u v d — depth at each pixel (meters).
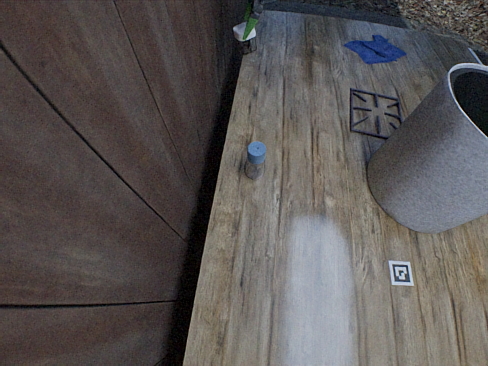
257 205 0.652
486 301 0.522
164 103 0.480
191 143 0.716
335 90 0.884
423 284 0.549
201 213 0.975
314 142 0.759
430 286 0.546
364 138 0.770
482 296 0.529
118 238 0.362
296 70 0.940
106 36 0.268
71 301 0.261
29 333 0.199
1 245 0.170
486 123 0.521
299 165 0.716
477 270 0.561
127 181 0.373
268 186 0.680
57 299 0.238
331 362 0.475
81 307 0.282
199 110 0.764
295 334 0.503
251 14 0.615
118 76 0.309
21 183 0.186
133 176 0.390
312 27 1.120
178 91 0.550
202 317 0.519
